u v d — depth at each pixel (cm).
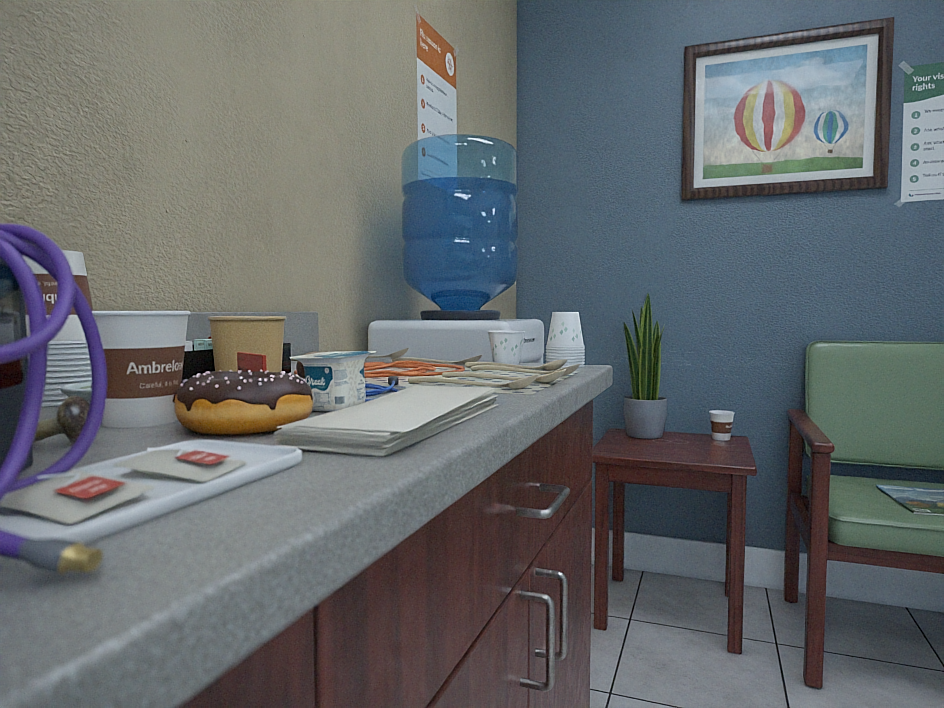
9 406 35.0
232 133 105.4
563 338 101.2
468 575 52.7
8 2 71.8
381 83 151.7
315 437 41.7
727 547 222.4
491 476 57.7
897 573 215.9
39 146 75.4
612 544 237.0
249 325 73.2
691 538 240.4
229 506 30.2
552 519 80.6
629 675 175.8
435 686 46.7
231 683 26.6
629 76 238.0
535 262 255.1
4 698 15.4
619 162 241.2
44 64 75.8
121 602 20.3
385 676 39.4
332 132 132.8
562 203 249.8
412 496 35.5
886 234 212.2
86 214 81.3
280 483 34.2
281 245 118.0
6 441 34.6
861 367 207.5
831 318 219.4
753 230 226.3
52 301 61.8
